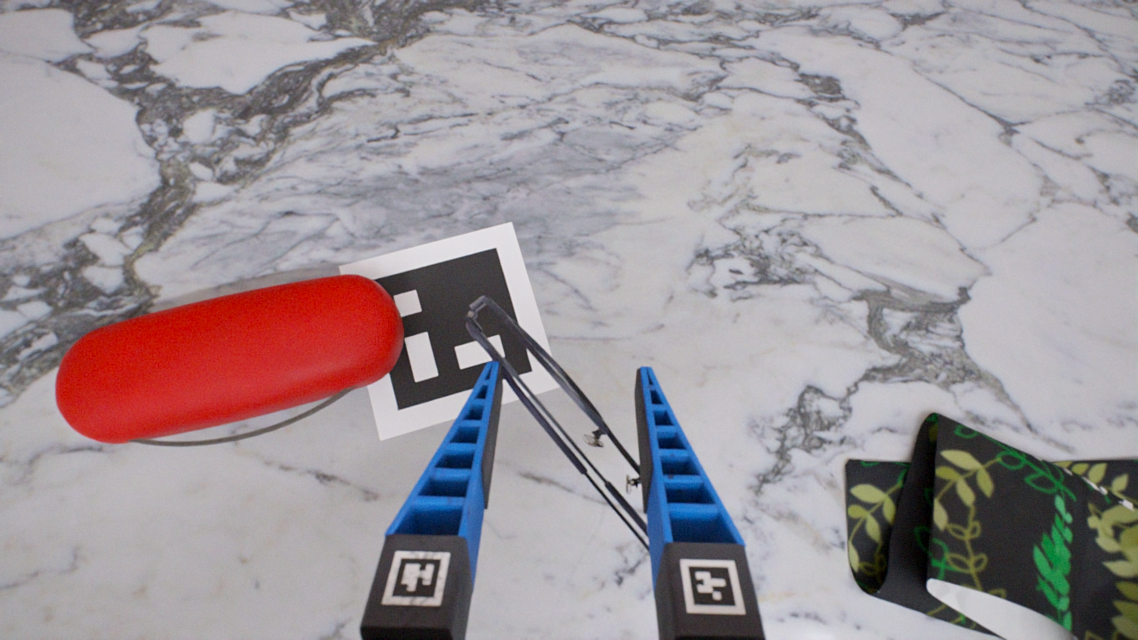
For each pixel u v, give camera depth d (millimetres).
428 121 367
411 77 373
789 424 342
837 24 405
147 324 293
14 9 364
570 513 323
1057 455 350
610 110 378
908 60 402
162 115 356
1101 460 349
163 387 282
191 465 314
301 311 297
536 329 343
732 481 333
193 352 287
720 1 402
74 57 360
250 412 294
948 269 371
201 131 355
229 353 288
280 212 348
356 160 358
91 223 338
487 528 318
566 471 327
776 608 320
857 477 333
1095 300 373
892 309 362
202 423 291
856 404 347
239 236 343
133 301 331
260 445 319
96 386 281
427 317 340
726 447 337
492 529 318
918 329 360
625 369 342
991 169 389
